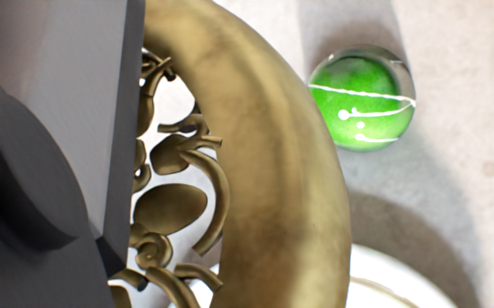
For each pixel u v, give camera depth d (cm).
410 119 38.7
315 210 7.8
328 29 39.3
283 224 7.7
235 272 7.7
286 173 7.9
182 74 8.4
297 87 8.3
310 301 7.6
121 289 7.8
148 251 7.9
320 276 7.7
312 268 7.6
